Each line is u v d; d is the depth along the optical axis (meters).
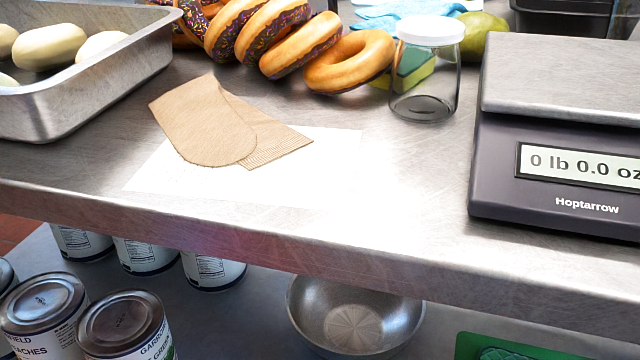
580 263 0.317
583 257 0.321
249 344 1.078
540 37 0.491
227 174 0.410
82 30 0.613
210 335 1.100
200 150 0.436
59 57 0.586
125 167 0.422
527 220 0.335
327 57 0.543
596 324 0.310
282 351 1.062
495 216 0.341
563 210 0.328
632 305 0.294
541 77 0.409
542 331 1.092
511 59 0.444
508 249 0.329
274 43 0.601
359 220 0.357
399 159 0.424
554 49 0.463
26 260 1.312
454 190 0.385
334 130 0.469
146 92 0.550
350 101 0.521
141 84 0.556
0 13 0.662
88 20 0.627
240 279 1.229
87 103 0.473
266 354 1.056
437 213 0.362
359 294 1.172
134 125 0.485
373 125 0.476
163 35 0.569
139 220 0.384
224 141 0.446
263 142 0.448
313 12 0.632
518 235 0.340
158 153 0.440
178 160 0.429
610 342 1.065
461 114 0.492
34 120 0.429
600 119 0.359
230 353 1.060
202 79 0.549
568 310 0.310
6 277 1.017
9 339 0.925
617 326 0.306
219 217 0.363
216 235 0.367
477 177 0.352
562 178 0.341
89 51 0.532
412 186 0.391
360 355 0.928
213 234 0.368
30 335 0.905
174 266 1.282
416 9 0.778
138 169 0.419
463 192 0.383
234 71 0.596
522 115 0.375
